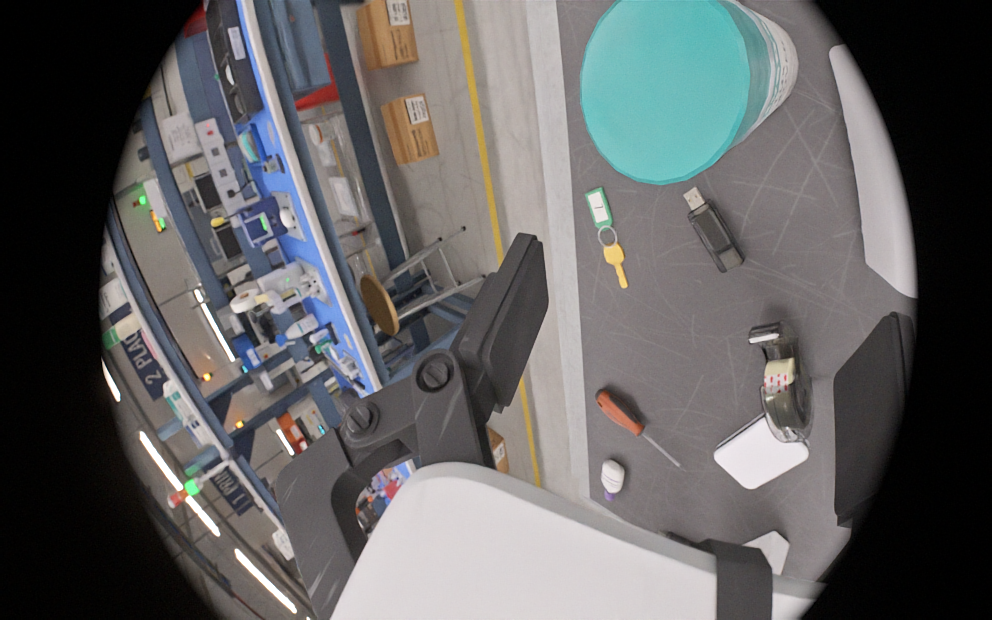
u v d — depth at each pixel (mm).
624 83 125
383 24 1589
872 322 245
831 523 331
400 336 3591
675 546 53
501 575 51
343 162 2837
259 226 1375
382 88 2068
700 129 115
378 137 2324
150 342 1267
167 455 7071
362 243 3255
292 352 1965
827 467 316
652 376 430
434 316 2870
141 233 3500
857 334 257
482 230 1996
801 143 237
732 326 335
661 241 351
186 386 1378
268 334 4089
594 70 130
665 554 51
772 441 336
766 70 120
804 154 239
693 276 343
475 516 58
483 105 1610
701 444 420
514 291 92
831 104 212
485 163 1759
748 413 359
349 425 83
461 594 50
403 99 1755
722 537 458
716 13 96
